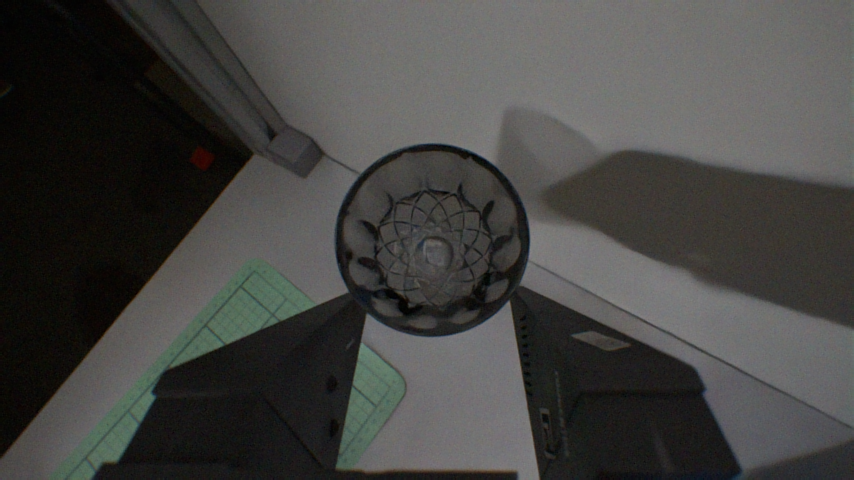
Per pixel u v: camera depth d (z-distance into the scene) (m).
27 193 1.452
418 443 0.329
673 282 0.259
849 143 0.120
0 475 0.346
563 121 0.181
